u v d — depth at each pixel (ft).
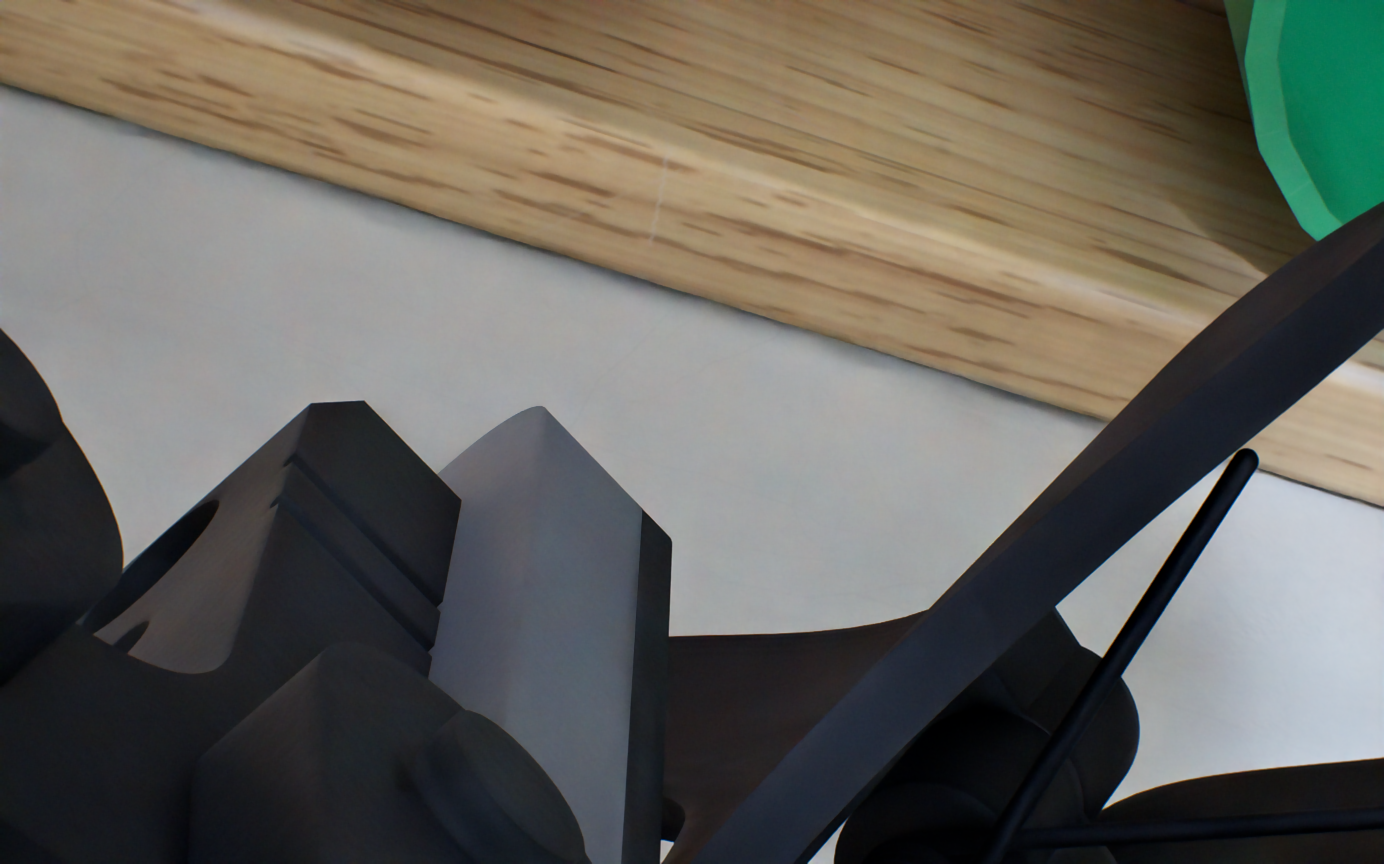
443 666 0.423
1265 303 0.500
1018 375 1.345
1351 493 1.395
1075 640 0.597
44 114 1.245
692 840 0.515
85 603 0.318
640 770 0.413
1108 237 1.349
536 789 0.355
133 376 1.176
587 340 1.283
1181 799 0.590
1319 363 0.455
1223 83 1.458
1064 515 0.433
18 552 0.312
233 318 1.214
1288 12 1.385
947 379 1.354
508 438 0.485
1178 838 0.520
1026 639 0.582
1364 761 0.583
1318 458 1.381
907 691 0.421
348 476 0.449
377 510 0.449
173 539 0.461
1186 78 1.449
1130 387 1.353
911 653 0.422
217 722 0.369
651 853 0.397
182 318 1.204
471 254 1.289
